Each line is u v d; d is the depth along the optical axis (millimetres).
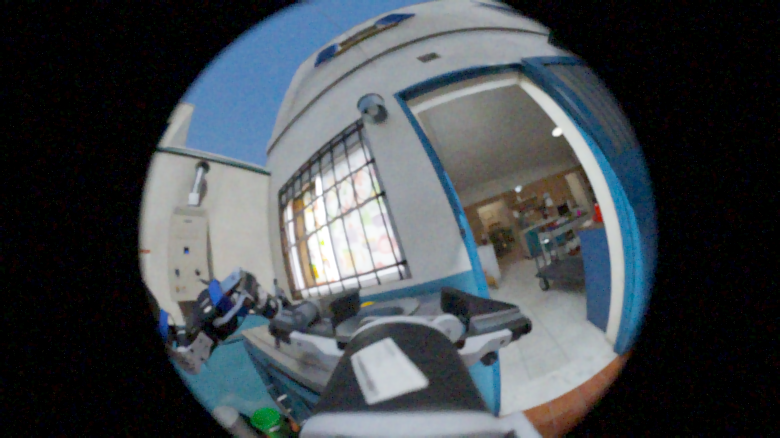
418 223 632
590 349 326
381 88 745
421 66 634
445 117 1672
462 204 4889
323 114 967
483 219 6746
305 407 181
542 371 525
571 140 456
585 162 421
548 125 1729
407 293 642
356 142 838
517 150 2749
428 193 619
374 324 63
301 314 74
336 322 121
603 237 443
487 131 2044
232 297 152
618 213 243
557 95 314
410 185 650
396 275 742
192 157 395
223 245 733
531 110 1424
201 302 104
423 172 628
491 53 426
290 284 1038
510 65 409
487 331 78
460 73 557
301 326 74
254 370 557
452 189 621
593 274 580
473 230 4736
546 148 2669
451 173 3406
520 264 3625
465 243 558
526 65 333
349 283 862
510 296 2114
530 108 1383
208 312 103
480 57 468
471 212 4770
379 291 694
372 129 746
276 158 1269
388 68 739
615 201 250
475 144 2402
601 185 349
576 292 1055
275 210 1149
